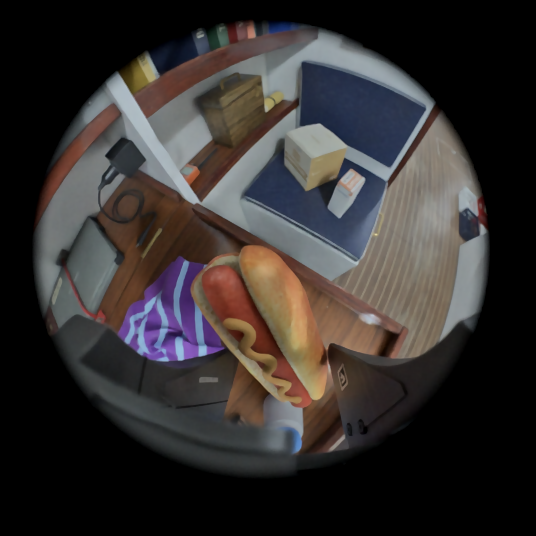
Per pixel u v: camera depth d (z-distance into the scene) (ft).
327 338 0.834
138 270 1.047
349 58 1.226
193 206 1.047
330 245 2.224
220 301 0.234
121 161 0.736
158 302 0.888
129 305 0.977
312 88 1.808
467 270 2.658
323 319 0.868
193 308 0.939
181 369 0.180
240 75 1.539
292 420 0.502
